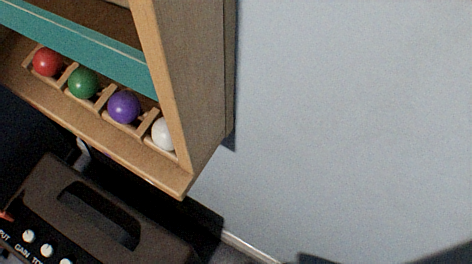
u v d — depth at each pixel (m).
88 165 1.108
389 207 0.366
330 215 0.472
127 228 0.706
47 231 0.696
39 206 0.717
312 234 0.583
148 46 0.189
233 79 0.318
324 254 0.648
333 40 0.225
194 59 0.226
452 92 0.204
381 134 0.276
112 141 0.366
